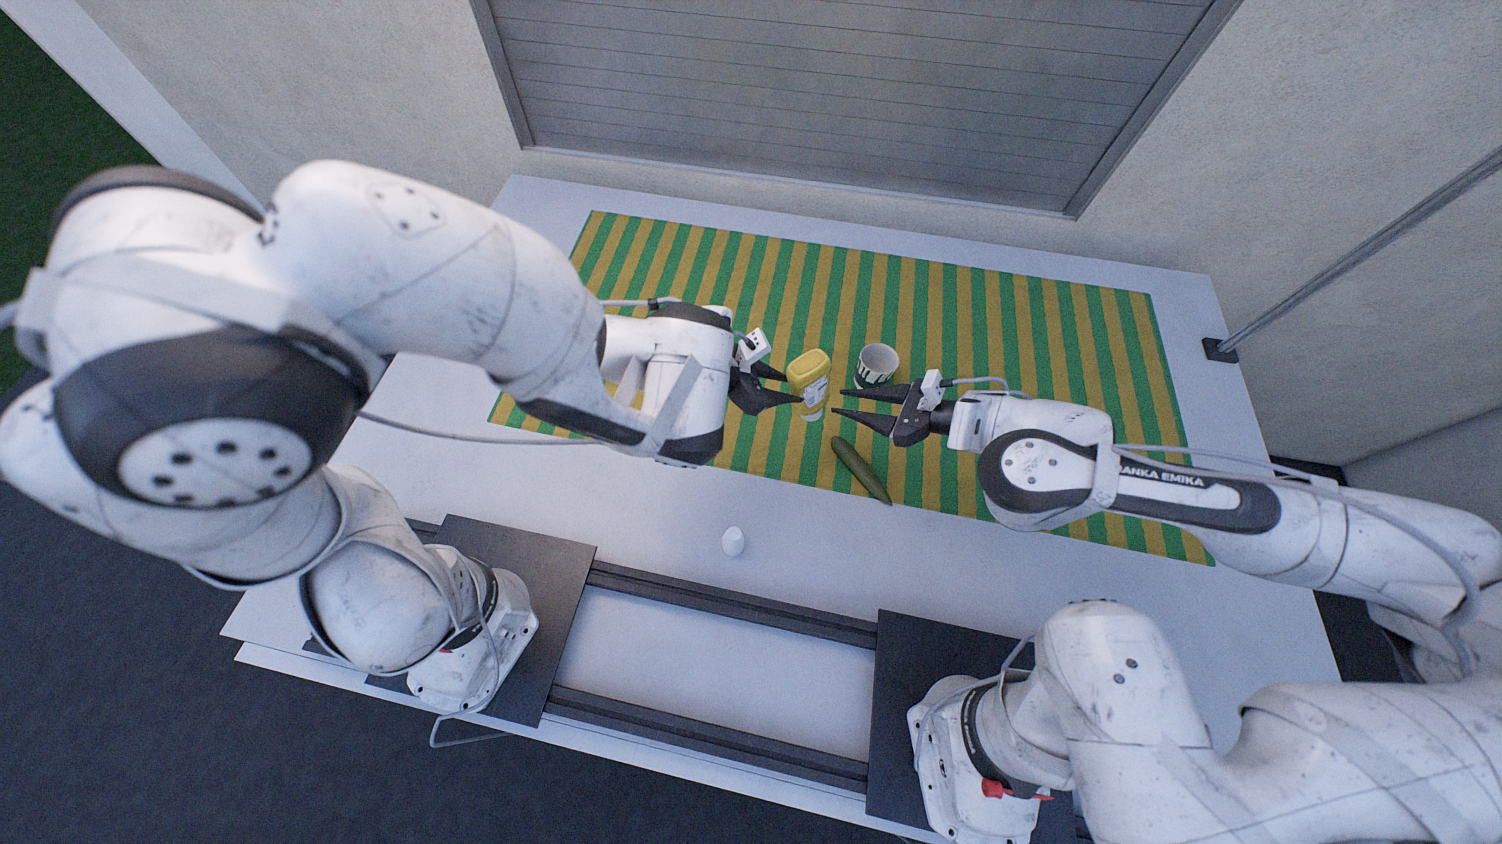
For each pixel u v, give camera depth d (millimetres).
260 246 267
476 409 1073
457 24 1216
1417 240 1213
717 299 1216
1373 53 943
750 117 1301
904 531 948
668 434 509
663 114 1338
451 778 1530
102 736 1582
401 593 483
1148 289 1232
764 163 1402
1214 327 1177
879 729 757
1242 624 871
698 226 1335
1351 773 373
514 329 338
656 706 813
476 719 807
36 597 1779
